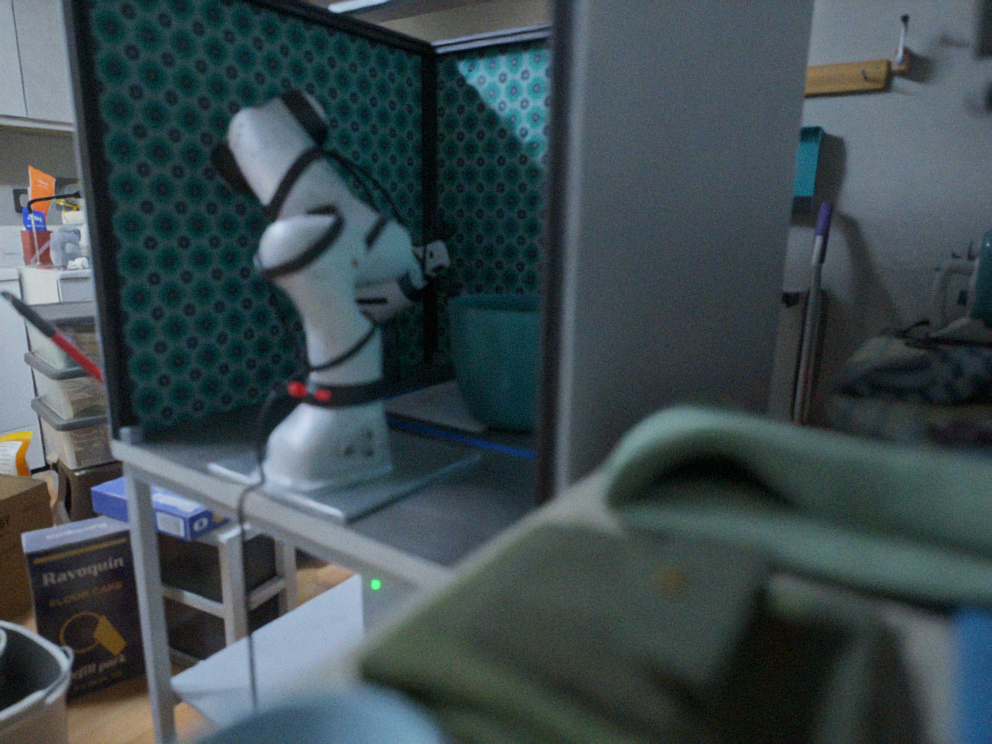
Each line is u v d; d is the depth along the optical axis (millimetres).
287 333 977
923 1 1620
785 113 1176
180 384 1313
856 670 341
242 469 1053
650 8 678
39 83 3125
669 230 806
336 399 1015
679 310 875
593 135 618
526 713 306
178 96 1229
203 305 1329
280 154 1028
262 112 1071
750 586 356
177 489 1134
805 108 1801
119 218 1175
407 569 826
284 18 1386
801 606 418
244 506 1008
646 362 806
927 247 1703
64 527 1631
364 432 1029
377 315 1453
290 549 1788
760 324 1246
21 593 1974
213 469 1062
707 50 824
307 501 940
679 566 376
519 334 1202
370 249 1000
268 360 1474
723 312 1040
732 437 484
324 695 305
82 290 2768
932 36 1622
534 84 1589
